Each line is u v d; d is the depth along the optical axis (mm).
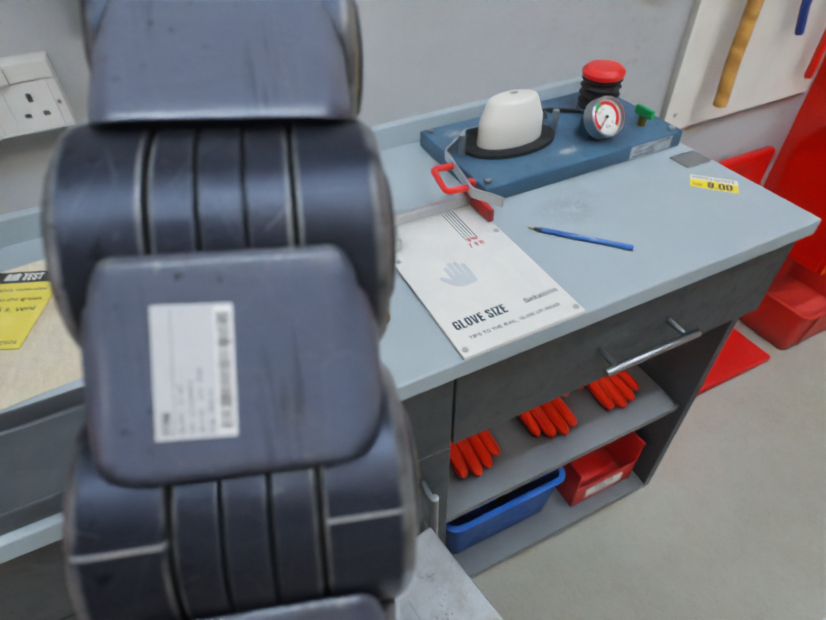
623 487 1360
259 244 100
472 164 884
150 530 97
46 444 556
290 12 119
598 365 808
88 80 746
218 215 99
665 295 764
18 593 557
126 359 95
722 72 1216
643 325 791
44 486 522
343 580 106
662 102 1259
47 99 710
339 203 102
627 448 1340
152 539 97
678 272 723
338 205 102
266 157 103
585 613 1248
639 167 919
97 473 99
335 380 101
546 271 732
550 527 1293
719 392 1681
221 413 97
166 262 96
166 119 105
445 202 821
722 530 1375
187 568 99
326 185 102
